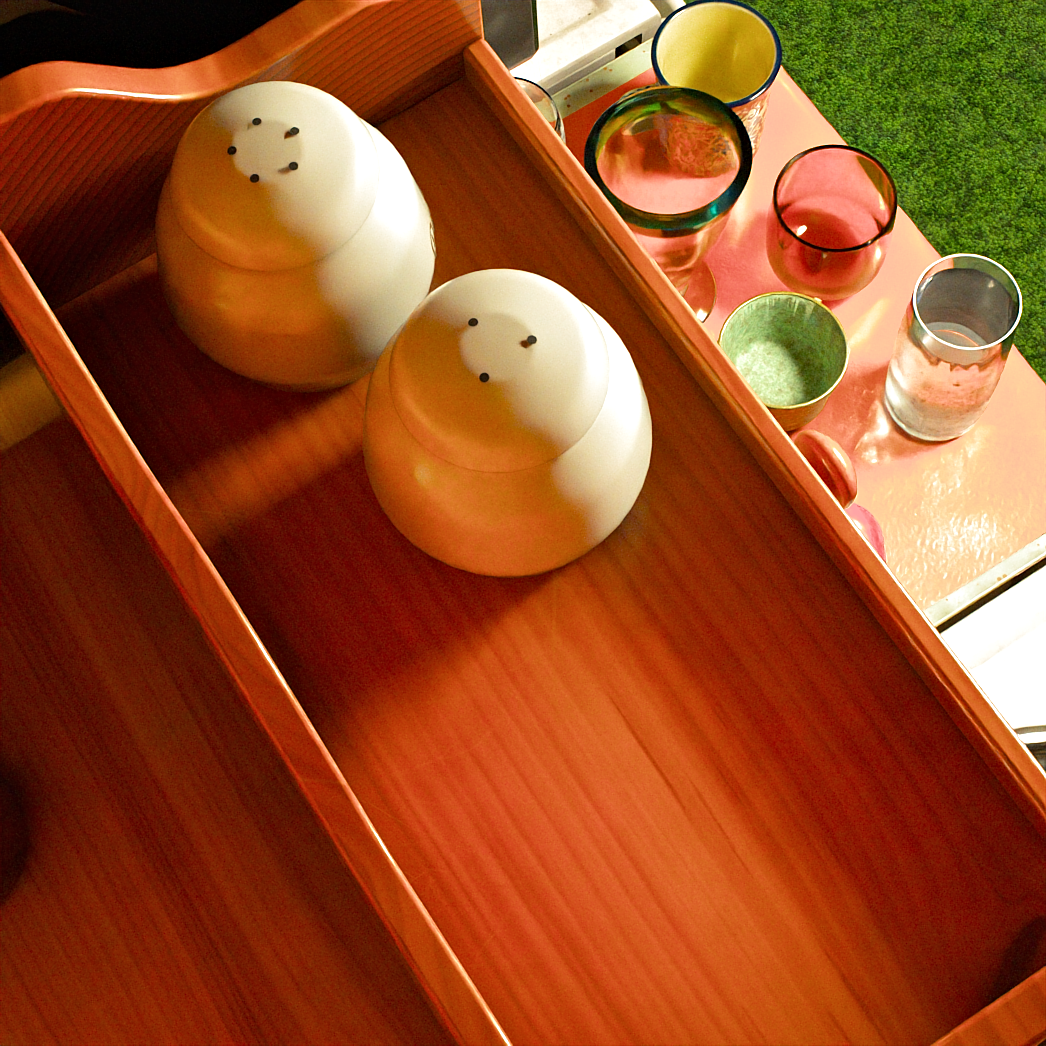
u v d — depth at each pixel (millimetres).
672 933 457
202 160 457
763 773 469
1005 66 2464
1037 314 2343
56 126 463
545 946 458
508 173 530
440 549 463
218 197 453
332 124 459
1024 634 1266
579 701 478
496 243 523
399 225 473
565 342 436
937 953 453
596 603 486
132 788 550
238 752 552
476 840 467
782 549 489
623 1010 452
